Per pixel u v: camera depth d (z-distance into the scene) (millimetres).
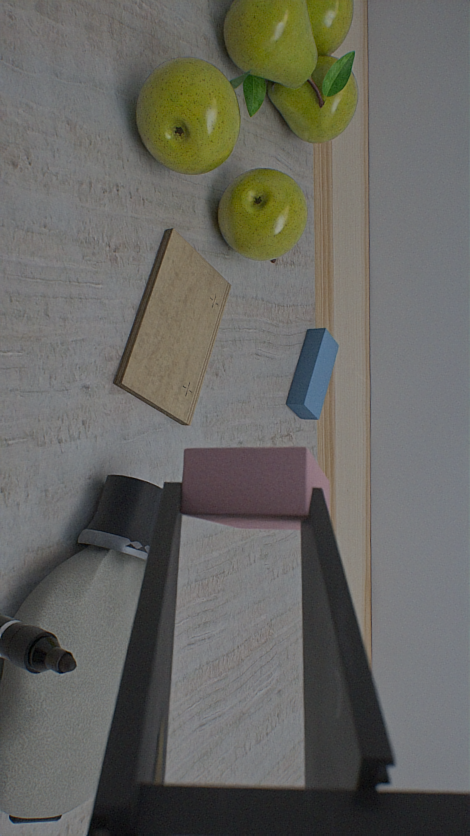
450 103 683
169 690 130
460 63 673
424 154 705
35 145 372
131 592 386
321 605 116
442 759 758
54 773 338
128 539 382
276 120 581
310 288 643
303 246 629
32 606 350
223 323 526
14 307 364
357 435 749
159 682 105
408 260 728
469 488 708
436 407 723
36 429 379
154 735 100
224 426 532
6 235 358
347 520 734
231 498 140
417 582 757
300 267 625
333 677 101
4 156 356
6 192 357
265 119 566
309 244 638
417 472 744
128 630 379
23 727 330
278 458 139
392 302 744
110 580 375
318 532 129
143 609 105
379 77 729
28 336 373
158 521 130
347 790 82
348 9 536
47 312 383
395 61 716
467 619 723
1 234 356
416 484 747
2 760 324
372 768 81
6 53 354
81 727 348
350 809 79
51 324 386
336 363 698
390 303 746
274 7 463
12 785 324
